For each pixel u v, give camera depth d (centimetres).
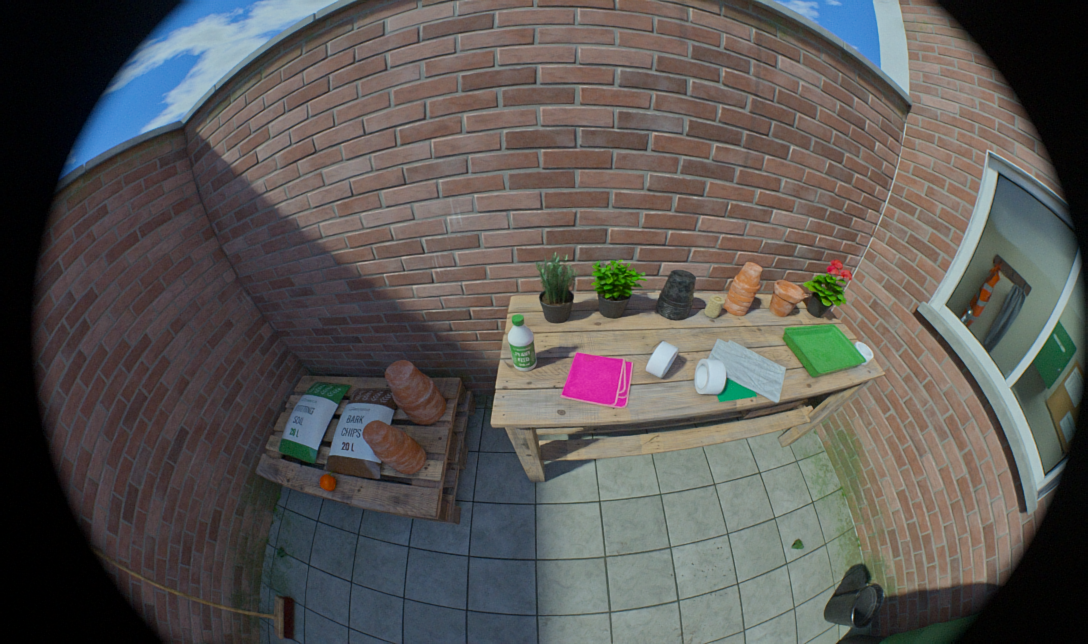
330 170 66.6
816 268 102.2
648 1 32.2
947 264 41.3
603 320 98.6
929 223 46.2
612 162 75.4
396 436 89.6
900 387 71.9
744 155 69.3
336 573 70.9
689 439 109.4
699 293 112.7
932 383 52.2
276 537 74.3
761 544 85.6
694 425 147.1
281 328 119.8
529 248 97.7
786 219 85.7
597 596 78.2
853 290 104.9
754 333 91.8
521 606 74.4
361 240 89.0
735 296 96.0
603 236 95.1
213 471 56.9
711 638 51.0
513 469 130.4
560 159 74.4
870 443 84.8
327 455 100.8
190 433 50.4
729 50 41.6
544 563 92.0
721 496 111.2
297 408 109.5
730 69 47.0
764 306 105.7
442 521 95.9
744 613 57.7
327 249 89.5
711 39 39.8
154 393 33.8
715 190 80.4
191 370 58.6
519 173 77.5
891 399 76.7
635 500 115.5
